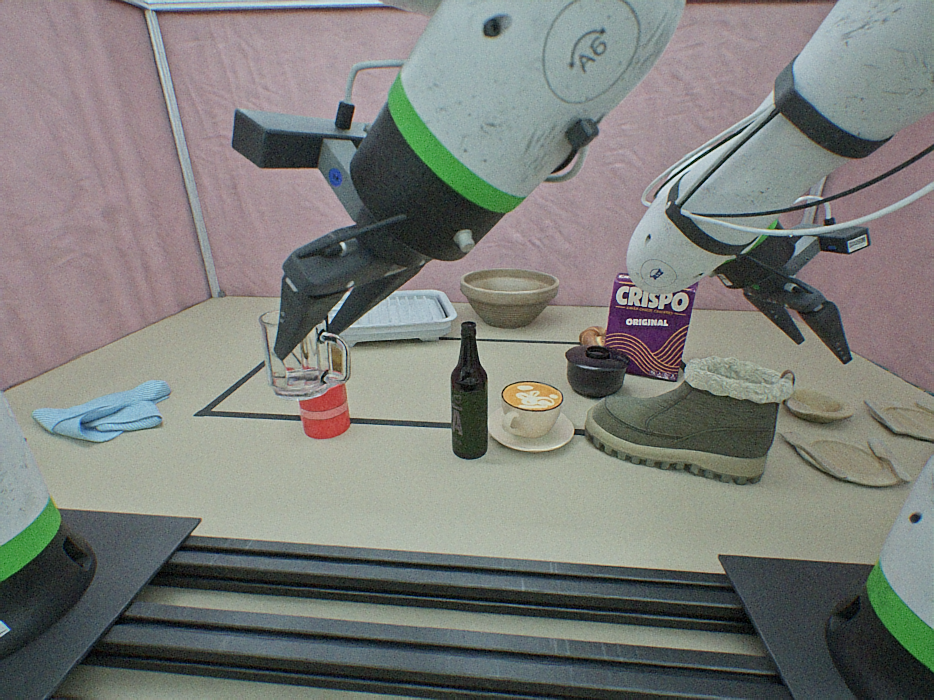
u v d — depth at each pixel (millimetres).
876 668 341
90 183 1079
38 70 955
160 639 397
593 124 225
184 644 393
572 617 455
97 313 1108
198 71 1283
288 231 1454
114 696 391
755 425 614
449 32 211
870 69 309
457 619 459
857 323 1106
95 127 1089
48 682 359
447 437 762
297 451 723
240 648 390
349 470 679
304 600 478
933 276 920
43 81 966
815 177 393
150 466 686
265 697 391
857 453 717
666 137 1251
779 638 394
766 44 1147
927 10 274
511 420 694
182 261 1406
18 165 924
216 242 1482
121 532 504
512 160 235
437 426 793
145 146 1244
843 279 1166
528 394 751
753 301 731
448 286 1479
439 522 582
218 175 1398
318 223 1433
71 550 445
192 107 1321
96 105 1089
